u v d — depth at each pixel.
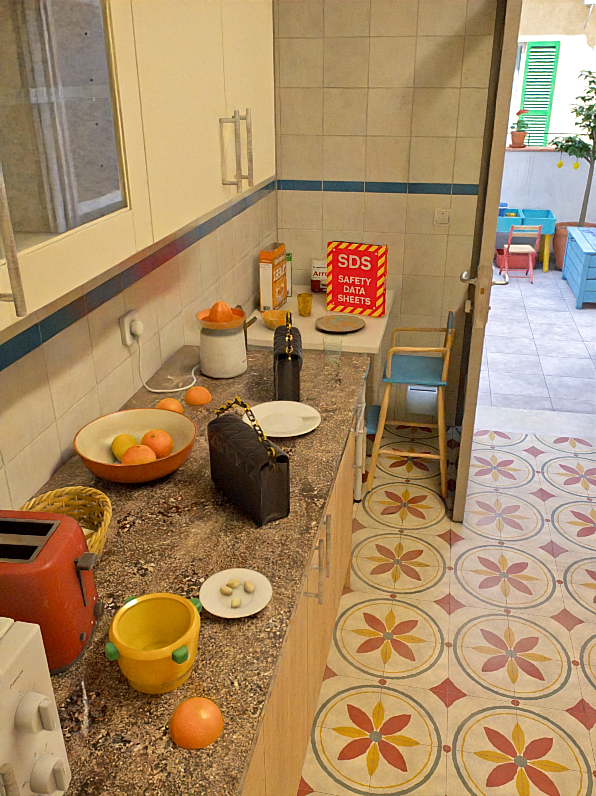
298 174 3.350
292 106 3.227
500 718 2.055
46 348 1.515
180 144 1.282
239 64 1.588
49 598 0.992
